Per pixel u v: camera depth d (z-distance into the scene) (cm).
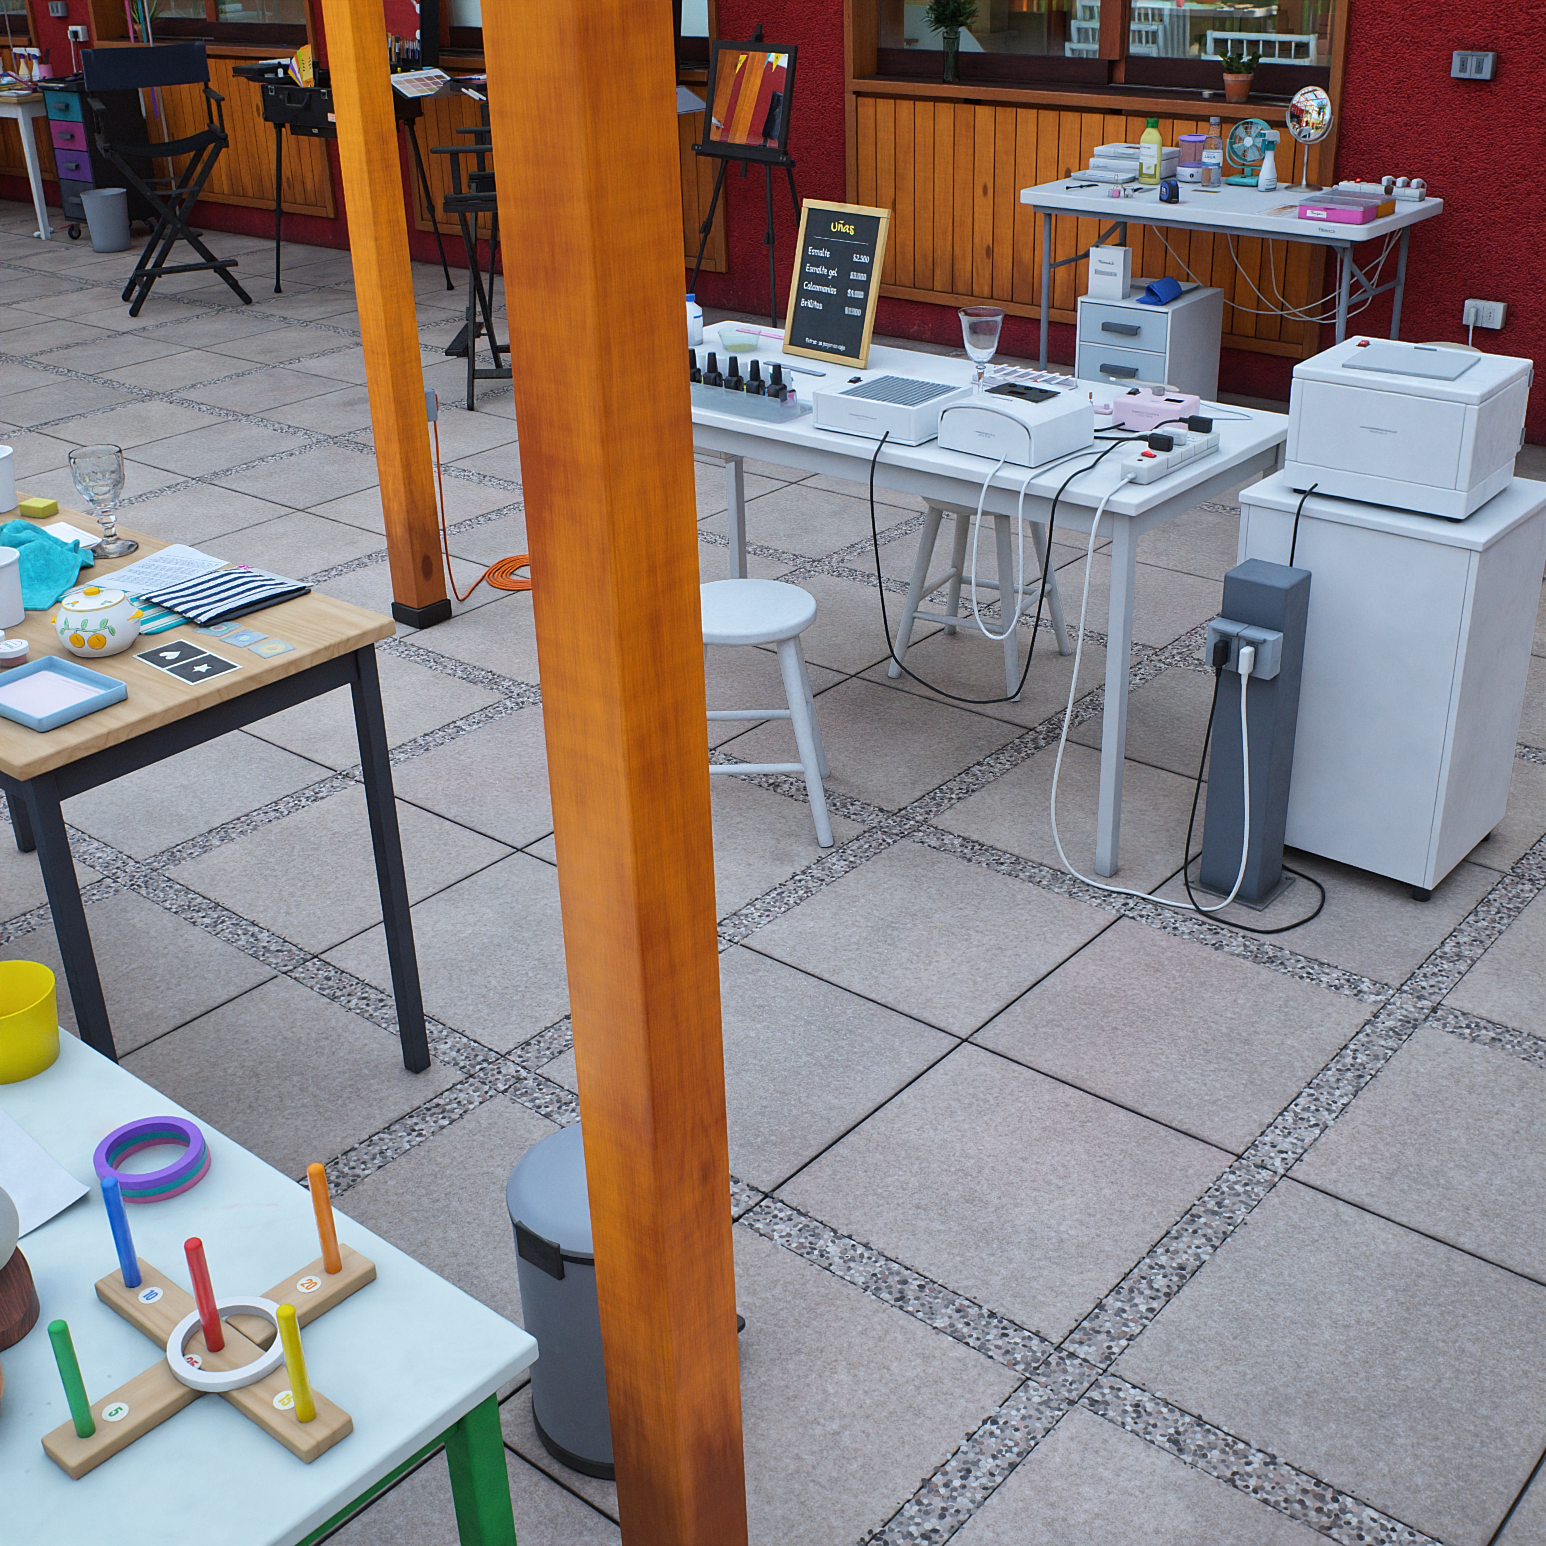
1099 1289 251.3
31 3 1058.2
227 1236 177.9
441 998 320.6
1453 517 312.8
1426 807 330.4
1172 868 353.9
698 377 378.7
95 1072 202.9
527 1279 216.4
